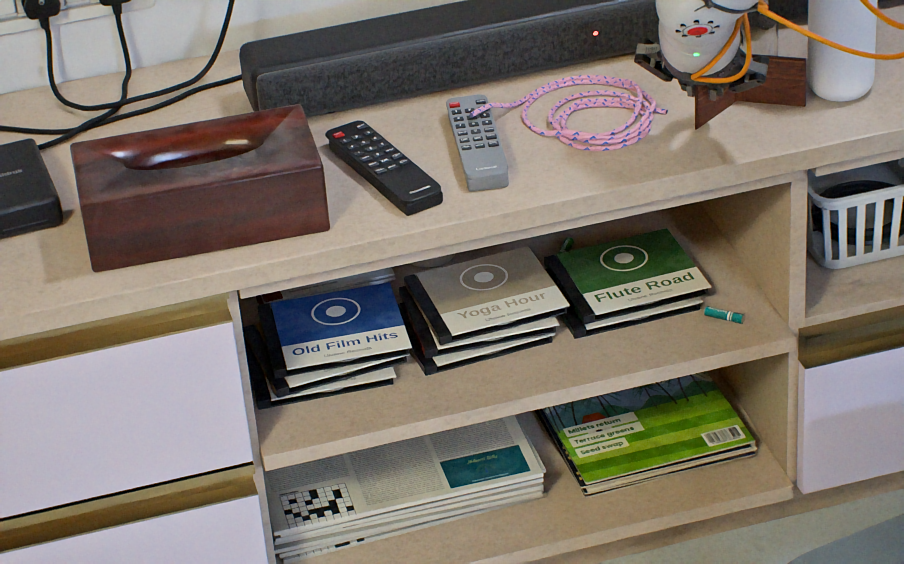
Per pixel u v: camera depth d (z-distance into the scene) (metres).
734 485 2.549
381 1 2.584
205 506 2.339
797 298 2.430
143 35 2.527
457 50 2.401
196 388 2.260
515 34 2.411
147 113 2.445
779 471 2.563
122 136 2.256
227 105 2.447
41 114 2.459
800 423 2.510
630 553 2.598
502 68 2.427
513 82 2.444
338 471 2.551
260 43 2.417
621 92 2.400
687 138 2.324
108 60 2.531
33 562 2.318
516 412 2.383
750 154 2.290
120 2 2.464
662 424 2.616
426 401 2.384
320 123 2.401
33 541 2.309
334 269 2.217
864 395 2.500
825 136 2.308
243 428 2.301
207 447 2.301
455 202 2.255
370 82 2.393
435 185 2.250
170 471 2.304
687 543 2.609
